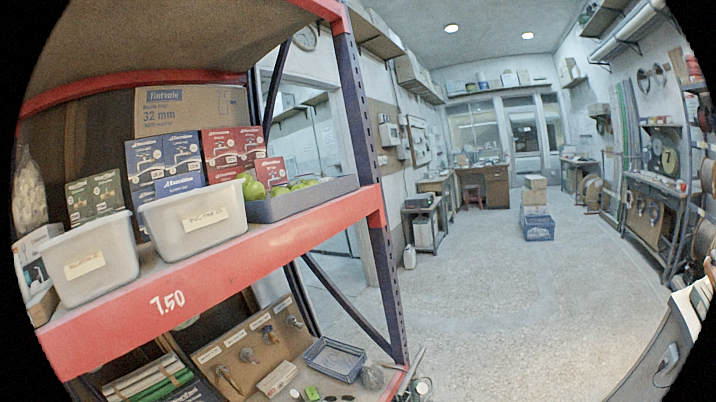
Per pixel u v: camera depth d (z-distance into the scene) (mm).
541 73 3779
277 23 533
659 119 633
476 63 4592
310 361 794
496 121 4883
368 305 1904
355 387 697
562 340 853
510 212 3434
